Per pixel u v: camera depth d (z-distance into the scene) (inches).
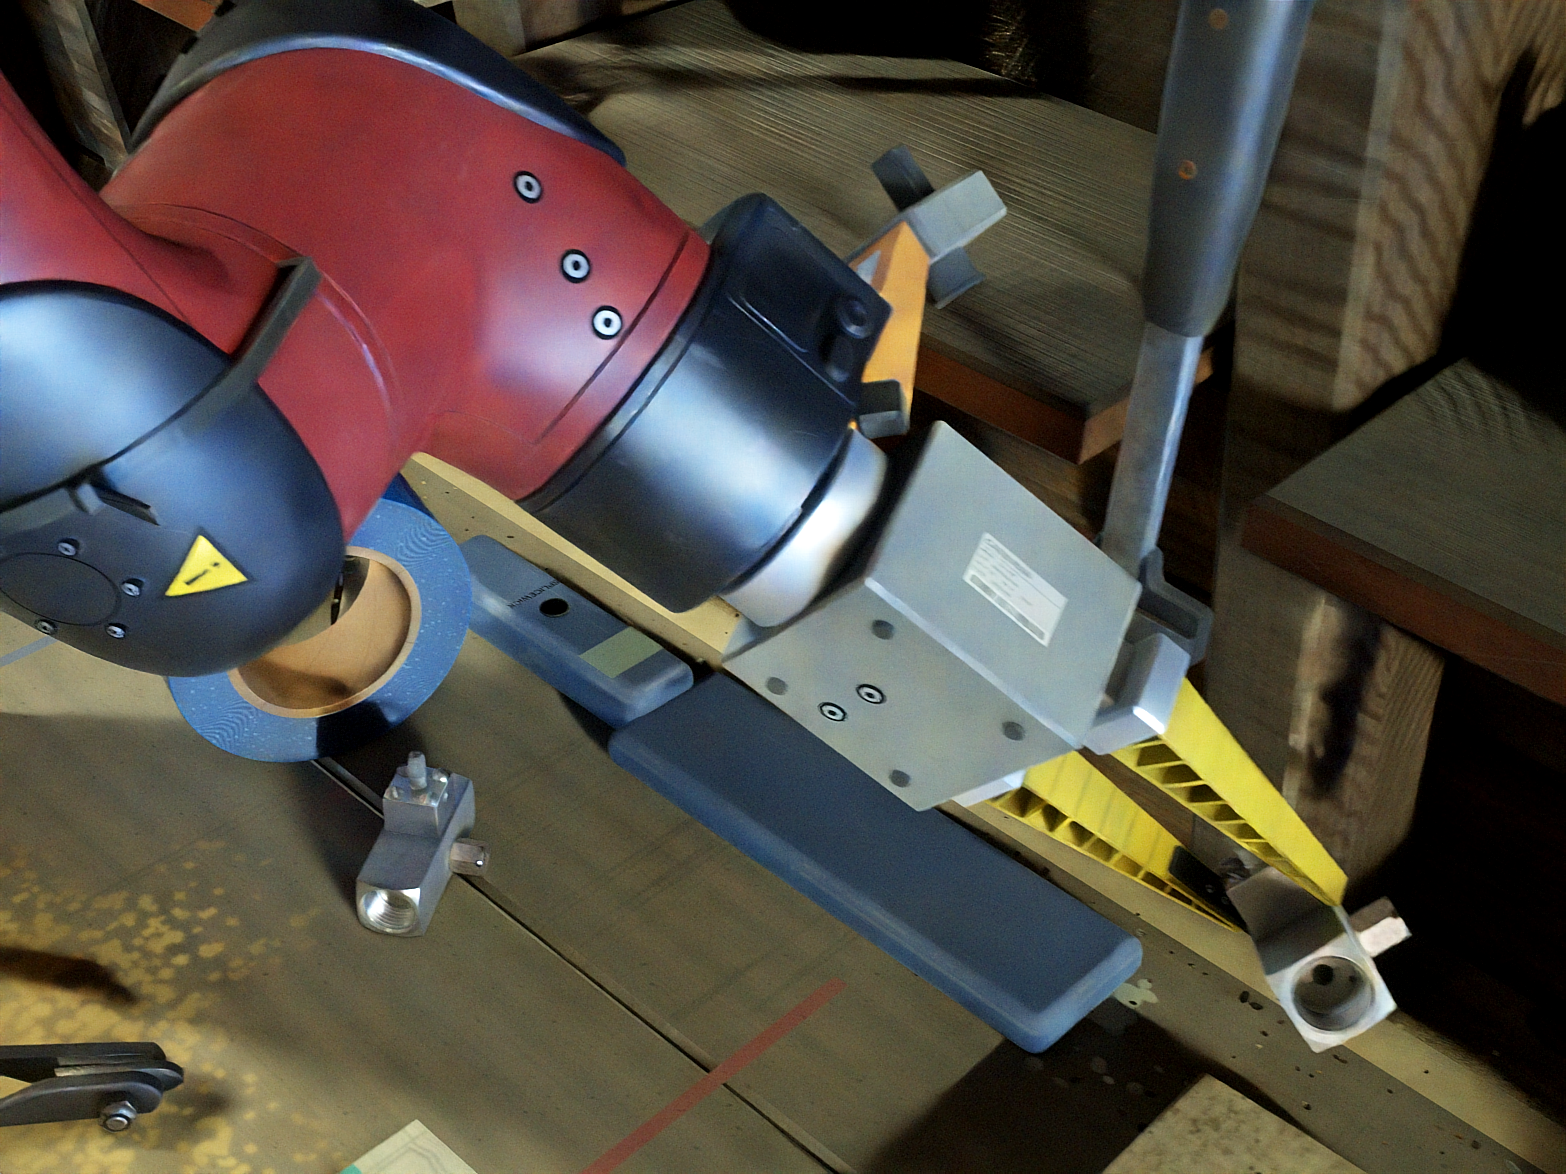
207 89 17.82
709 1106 29.05
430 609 34.23
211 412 14.58
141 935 31.32
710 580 19.97
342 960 31.05
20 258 13.59
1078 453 25.39
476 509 41.08
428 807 31.46
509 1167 28.07
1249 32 20.73
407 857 31.47
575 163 19.17
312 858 32.81
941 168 30.76
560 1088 29.21
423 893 31.19
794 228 20.94
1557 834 34.95
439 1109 28.83
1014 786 22.66
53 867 32.43
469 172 18.15
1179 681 21.10
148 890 32.10
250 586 15.42
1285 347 25.65
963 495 20.70
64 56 61.71
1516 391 25.91
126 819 33.39
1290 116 23.60
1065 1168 28.41
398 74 18.15
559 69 33.32
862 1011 30.60
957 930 31.06
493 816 33.77
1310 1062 30.14
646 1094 29.18
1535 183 26.94
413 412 17.16
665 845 33.36
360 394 16.15
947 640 19.98
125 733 35.12
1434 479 24.14
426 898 31.39
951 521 20.50
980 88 33.34
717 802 33.24
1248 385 26.47
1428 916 38.62
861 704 21.41
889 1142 28.65
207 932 31.42
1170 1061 30.05
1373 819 34.27
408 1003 30.40
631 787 34.47
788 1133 28.88
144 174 16.59
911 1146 28.61
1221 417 27.61
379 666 34.61
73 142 65.33
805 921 32.08
